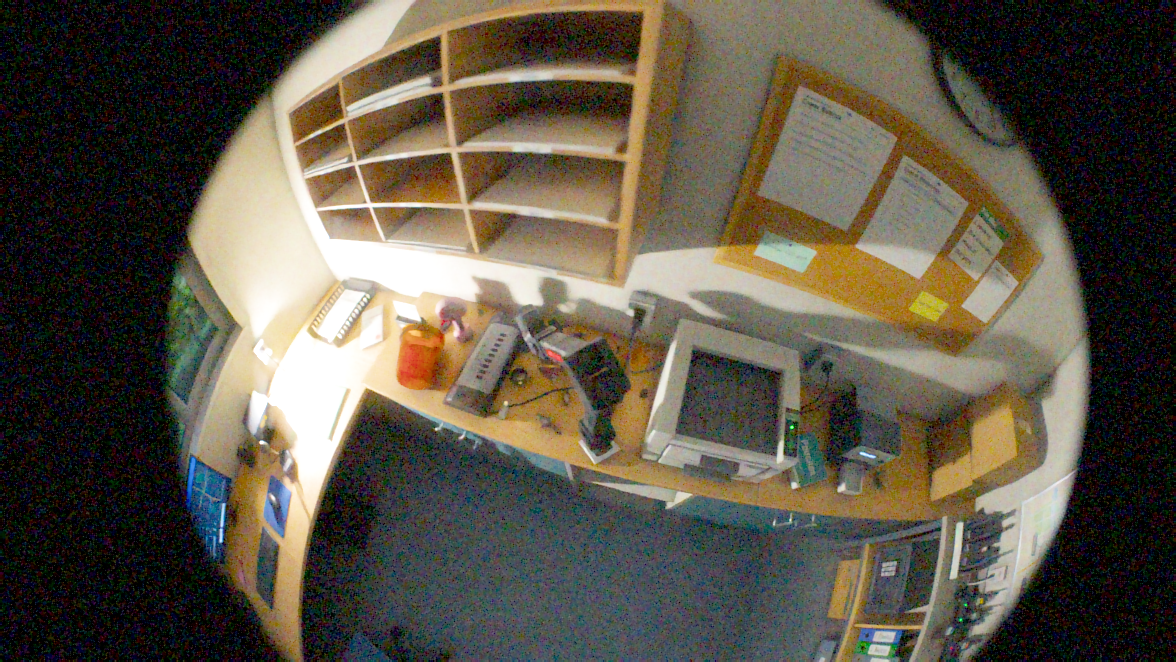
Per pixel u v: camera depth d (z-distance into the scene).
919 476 0.943
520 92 0.429
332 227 0.579
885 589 0.953
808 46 0.282
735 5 0.249
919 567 0.883
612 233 0.598
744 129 0.494
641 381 1.080
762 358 0.880
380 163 0.445
